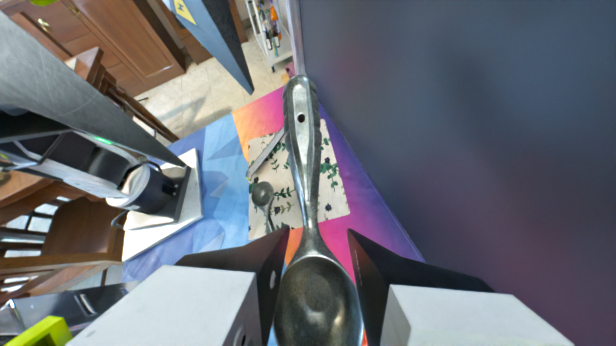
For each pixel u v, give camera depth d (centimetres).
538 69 10.0
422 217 24.7
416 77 17.4
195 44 197.3
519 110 11.3
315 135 11.0
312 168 10.6
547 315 14.3
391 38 18.5
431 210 22.5
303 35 41.4
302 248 9.5
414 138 20.7
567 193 10.7
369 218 32.4
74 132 23.4
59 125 6.2
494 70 11.7
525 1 9.5
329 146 40.7
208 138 47.9
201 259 5.9
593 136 9.1
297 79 12.2
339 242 31.3
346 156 39.0
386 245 30.0
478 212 16.6
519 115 11.4
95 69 81.1
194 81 200.1
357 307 8.7
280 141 43.6
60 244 75.7
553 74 9.5
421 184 22.4
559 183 10.9
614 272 10.1
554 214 11.6
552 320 14.0
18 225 143.5
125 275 34.4
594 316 11.6
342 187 35.8
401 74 19.0
